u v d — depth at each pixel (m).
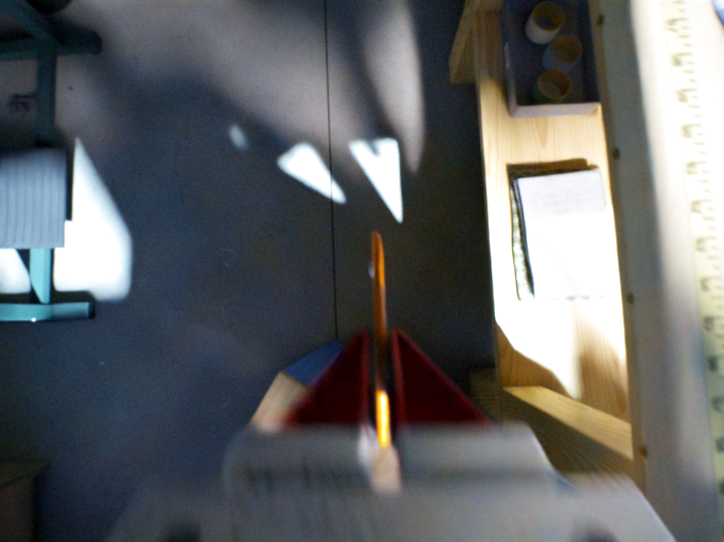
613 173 0.316
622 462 0.418
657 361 0.269
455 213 1.153
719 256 0.256
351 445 0.081
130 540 0.060
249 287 1.161
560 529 0.059
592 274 0.802
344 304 1.145
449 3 1.206
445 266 1.142
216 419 1.134
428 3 1.209
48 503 1.135
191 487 0.069
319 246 1.162
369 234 1.159
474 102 1.177
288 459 0.078
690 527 0.248
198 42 1.231
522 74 0.870
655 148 0.268
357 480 0.075
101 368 1.161
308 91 1.202
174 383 1.148
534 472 0.073
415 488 0.067
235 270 1.167
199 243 1.178
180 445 1.133
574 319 0.827
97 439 1.144
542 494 0.064
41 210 1.078
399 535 0.059
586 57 0.850
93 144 1.219
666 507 0.264
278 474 0.076
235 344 1.149
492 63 0.879
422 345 1.126
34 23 1.096
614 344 0.819
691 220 0.258
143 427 1.142
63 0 1.238
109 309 1.174
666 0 0.271
